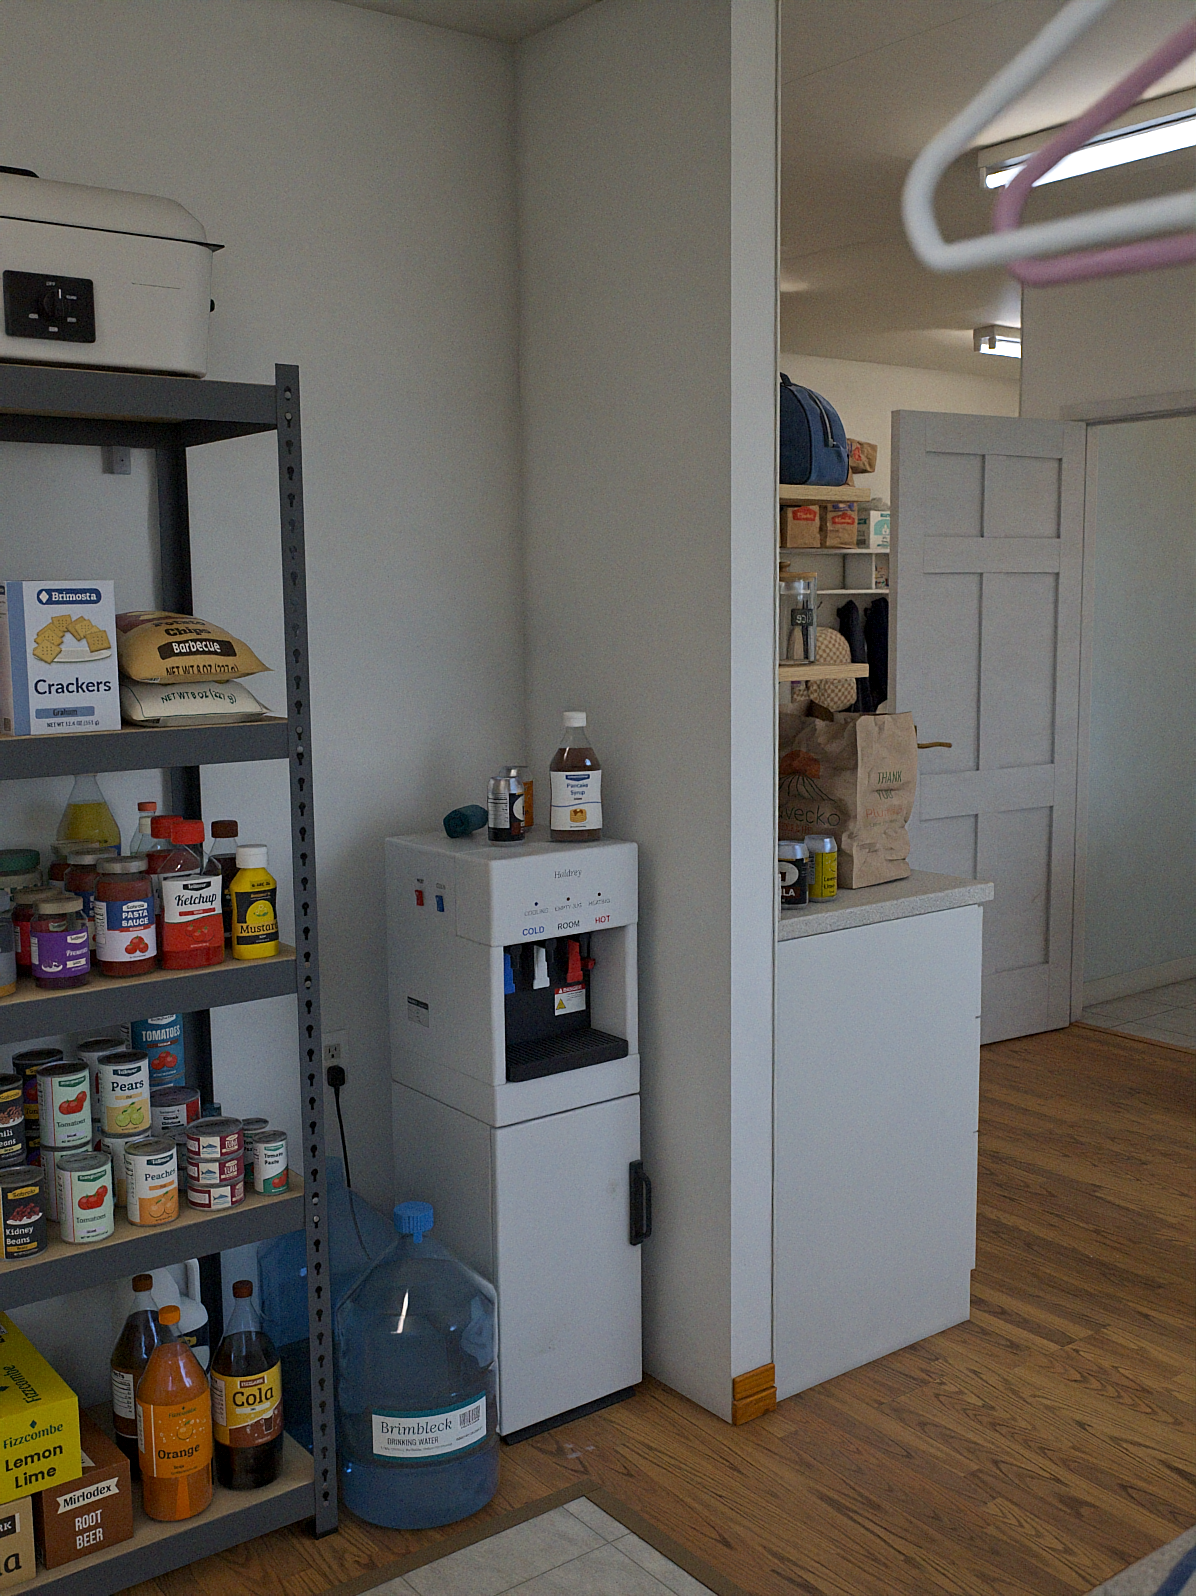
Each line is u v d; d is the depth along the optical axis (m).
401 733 3.026
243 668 2.336
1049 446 5.095
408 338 2.955
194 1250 2.350
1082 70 3.218
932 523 4.889
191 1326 2.671
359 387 2.904
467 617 3.091
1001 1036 5.260
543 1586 2.400
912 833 4.959
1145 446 5.616
